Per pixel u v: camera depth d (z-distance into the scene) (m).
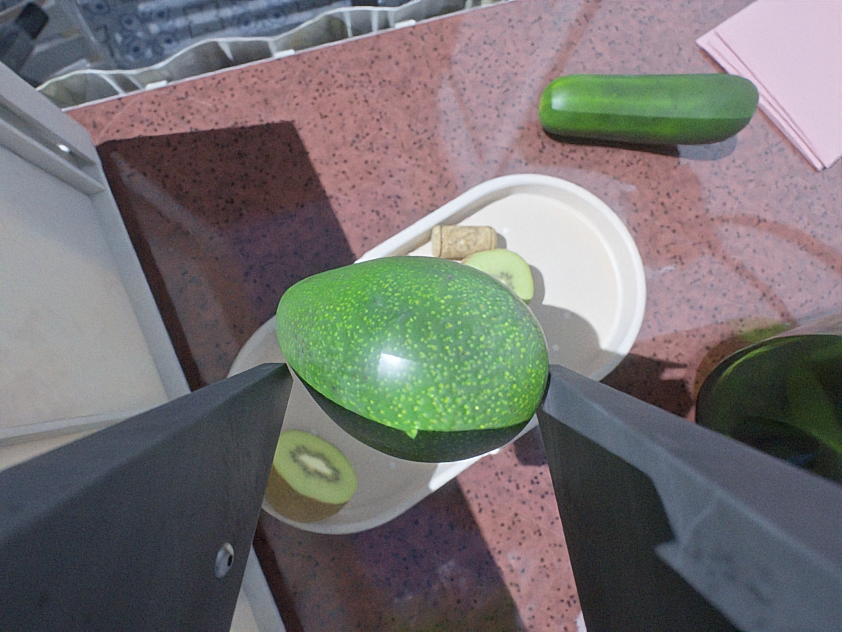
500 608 0.258
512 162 0.299
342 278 0.101
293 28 1.365
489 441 0.089
